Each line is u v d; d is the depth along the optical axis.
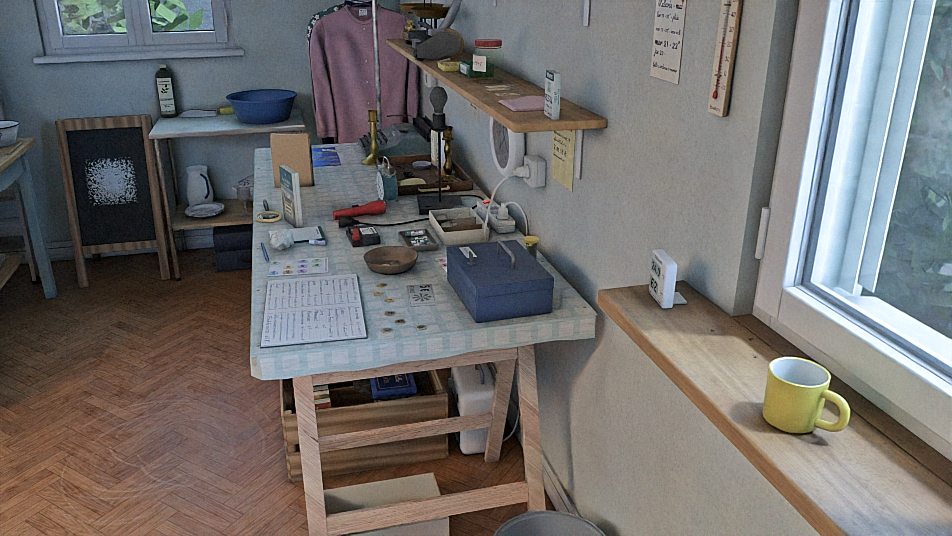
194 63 3.767
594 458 1.864
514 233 2.176
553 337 1.677
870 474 0.842
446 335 1.605
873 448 0.887
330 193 2.536
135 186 3.602
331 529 1.823
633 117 1.487
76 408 2.650
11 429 2.527
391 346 1.580
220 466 2.355
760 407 0.969
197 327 3.236
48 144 3.725
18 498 2.203
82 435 2.501
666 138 1.368
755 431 0.920
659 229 1.428
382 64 3.463
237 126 3.547
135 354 3.014
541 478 1.949
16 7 3.473
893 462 0.862
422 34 2.782
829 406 0.971
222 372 2.888
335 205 2.415
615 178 1.594
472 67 2.115
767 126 1.104
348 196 2.505
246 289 3.605
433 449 2.377
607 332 1.713
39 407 2.654
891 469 0.850
